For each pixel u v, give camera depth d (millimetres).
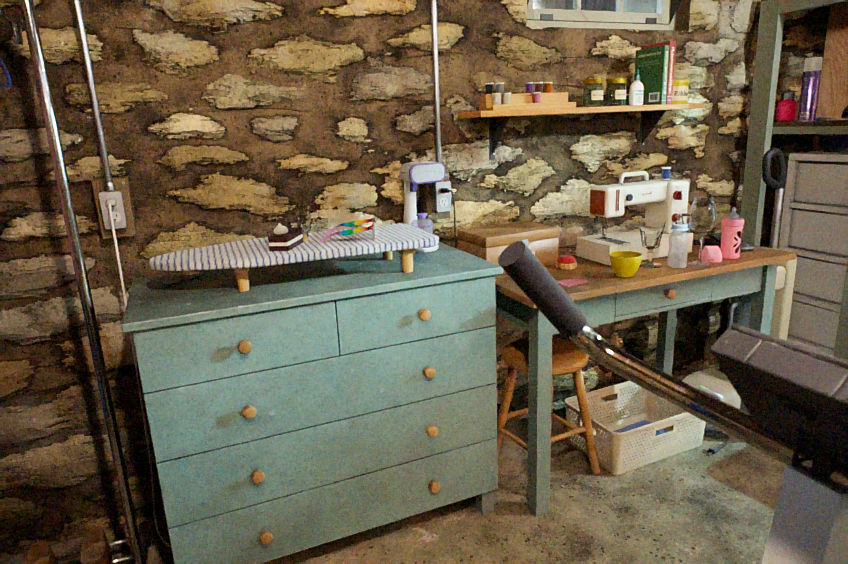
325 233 1744
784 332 2441
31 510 1809
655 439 2099
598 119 2340
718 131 2615
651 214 2137
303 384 1518
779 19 2402
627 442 2038
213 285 1597
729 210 2729
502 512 1904
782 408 430
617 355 602
